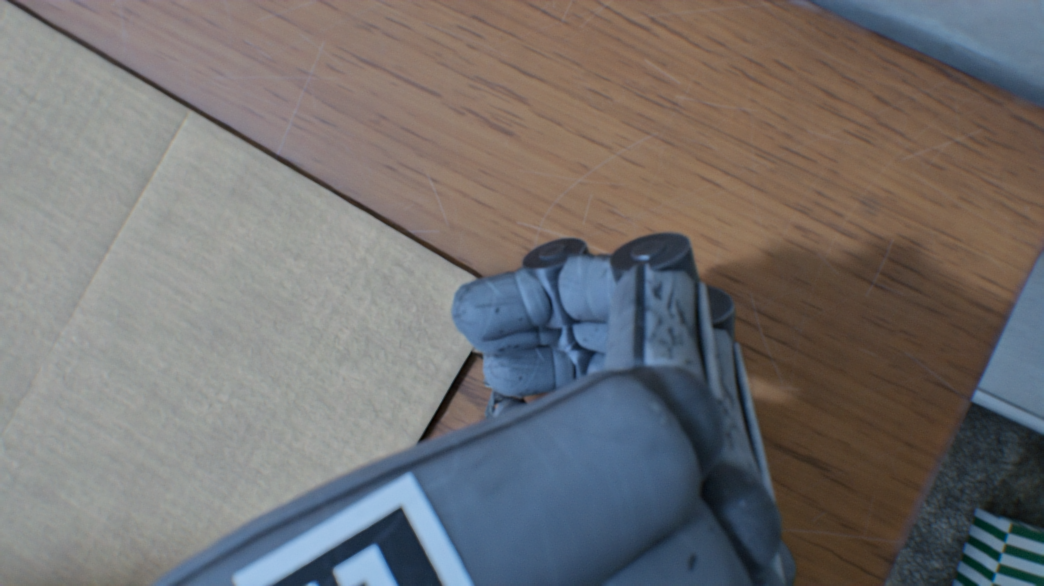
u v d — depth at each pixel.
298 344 0.200
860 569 0.200
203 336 0.200
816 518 0.200
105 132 0.201
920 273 0.199
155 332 0.201
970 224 0.199
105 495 0.201
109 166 0.201
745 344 0.200
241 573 0.064
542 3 0.202
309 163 0.203
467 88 0.203
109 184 0.201
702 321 0.101
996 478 0.904
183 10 0.204
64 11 0.205
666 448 0.074
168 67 0.204
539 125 0.202
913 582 0.907
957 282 0.199
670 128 0.201
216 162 0.200
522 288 0.125
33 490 0.201
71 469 0.201
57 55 0.202
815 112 0.200
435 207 0.203
